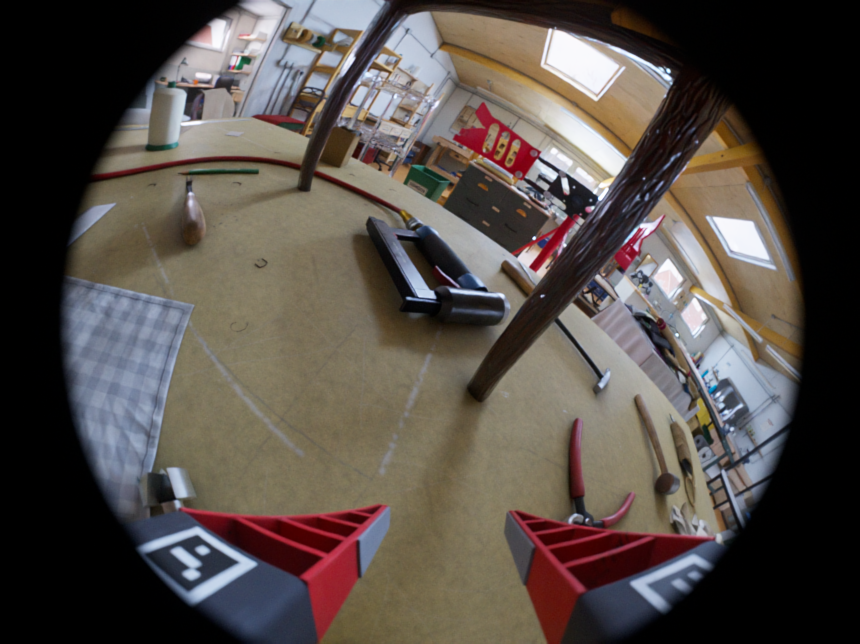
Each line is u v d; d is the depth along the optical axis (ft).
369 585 0.337
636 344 6.345
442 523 0.523
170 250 0.588
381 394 0.718
